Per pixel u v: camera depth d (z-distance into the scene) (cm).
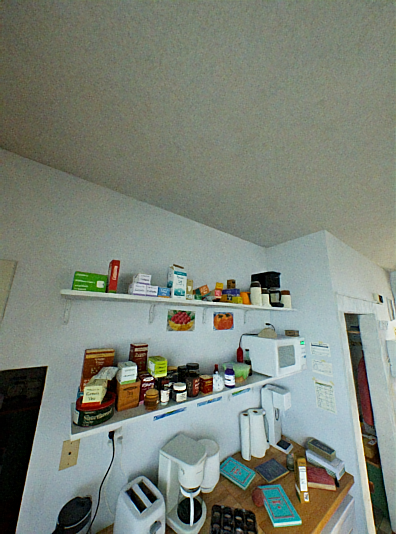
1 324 81.4
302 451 146.0
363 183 107.8
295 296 176.8
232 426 144.4
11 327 83.0
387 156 89.6
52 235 97.5
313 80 61.8
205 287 117.2
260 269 200.0
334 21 49.4
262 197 123.0
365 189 112.7
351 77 60.8
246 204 131.2
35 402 214.3
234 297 134.7
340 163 94.4
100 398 74.5
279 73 60.3
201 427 129.0
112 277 86.5
